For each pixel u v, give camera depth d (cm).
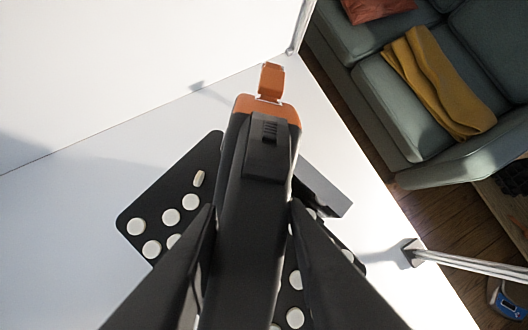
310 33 137.0
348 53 114.0
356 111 132.3
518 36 99.5
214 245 10.3
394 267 62.4
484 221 143.4
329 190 28.2
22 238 56.1
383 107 109.4
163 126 65.8
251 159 9.9
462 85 105.0
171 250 8.0
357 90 124.0
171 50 50.7
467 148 90.9
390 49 110.9
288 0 55.1
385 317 5.3
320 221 32.2
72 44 38.9
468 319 60.9
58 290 54.3
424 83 106.2
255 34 60.0
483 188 132.9
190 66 58.4
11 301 53.0
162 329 5.5
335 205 27.8
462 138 103.2
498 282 129.9
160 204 31.6
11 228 56.4
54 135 55.9
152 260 30.0
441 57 107.0
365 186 66.9
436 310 60.7
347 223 64.0
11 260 54.8
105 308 54.3
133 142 63.9
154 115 66.3
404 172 119.7
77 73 44.2
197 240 8.5
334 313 5.5
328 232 32.0
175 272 7.1
